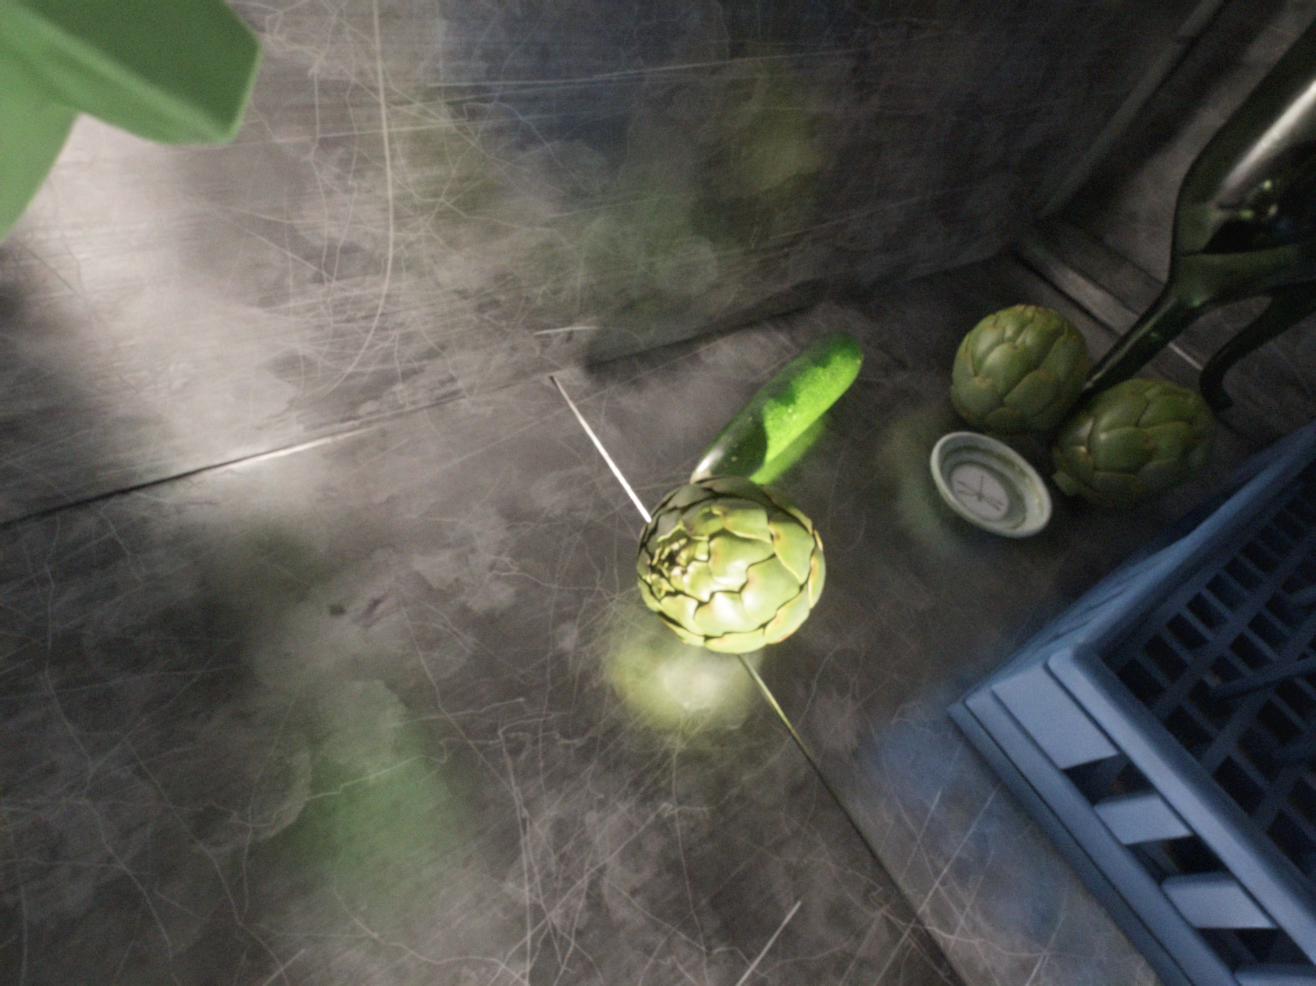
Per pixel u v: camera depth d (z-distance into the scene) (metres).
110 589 0.302
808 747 0.335
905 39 0.384
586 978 0.258
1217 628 0.444
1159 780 0.273
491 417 0.417
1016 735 0.330
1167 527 0.498
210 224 0.255
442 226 0.312
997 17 0.413
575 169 0.328
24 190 0.075
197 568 0.317
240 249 0.269
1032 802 0.337
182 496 0.338
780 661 0.361
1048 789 0.325
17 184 0.073
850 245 0.533
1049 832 0.334
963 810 0.335
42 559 0.303
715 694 0.341
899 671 0.375
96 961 0.229
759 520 0.291
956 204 0.577
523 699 0.316
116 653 0.287
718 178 0.389
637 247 0.397
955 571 0.431
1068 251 0.705
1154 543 0.471
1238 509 0.379
